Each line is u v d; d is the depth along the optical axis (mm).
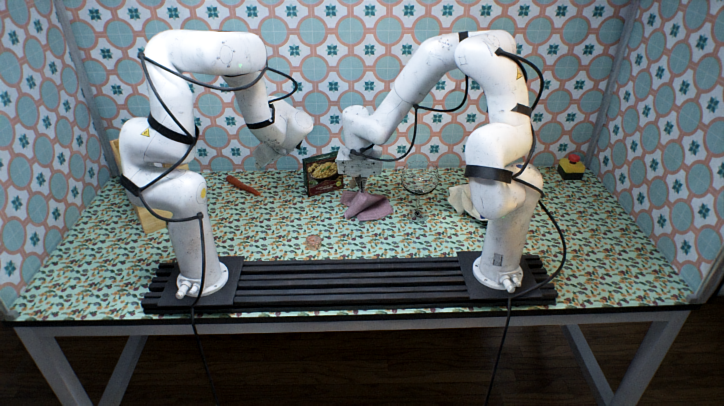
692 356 1977
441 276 1217
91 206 1534
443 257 1269
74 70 1464
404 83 1111
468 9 1431
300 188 1628
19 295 1198
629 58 1480
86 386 1852
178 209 1002
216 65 922
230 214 1499
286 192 1607
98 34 1431
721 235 1119
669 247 1310
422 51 1048
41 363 1238
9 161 1171
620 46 1495
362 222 1466
